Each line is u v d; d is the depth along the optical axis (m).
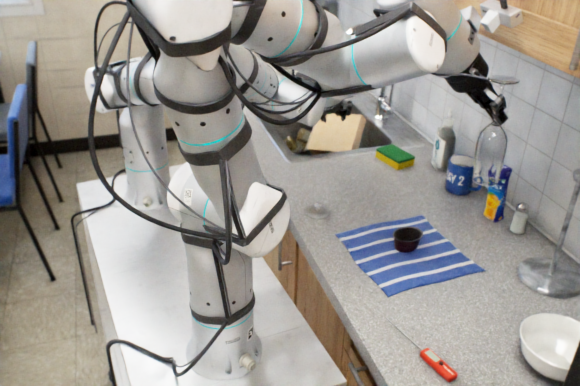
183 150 0.847
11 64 3.559
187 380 1.137
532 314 1.253
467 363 1.129
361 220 1.569
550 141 1.454
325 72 0.924
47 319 2.523
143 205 1.653
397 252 1.443
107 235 1.567
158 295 1.356
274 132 2.057
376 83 0.957
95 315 2.549
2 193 2.519
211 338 1.108
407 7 0.878
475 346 1.169
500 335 1.197
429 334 1.196
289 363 1.179
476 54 0.999
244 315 1.096
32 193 3.456
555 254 1.324
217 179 0.858
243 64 1.291
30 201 3.377
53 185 3.308
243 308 1.091
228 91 0.776
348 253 1.438
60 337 2.431
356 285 1.330
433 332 1.202
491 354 1.150
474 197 1.684
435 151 1.819
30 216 3.237
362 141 2.252
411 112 2.113
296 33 0.842
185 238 1.023
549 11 0.976
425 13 0.893
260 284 1.396
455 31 0.962
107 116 3.894
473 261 1.416
